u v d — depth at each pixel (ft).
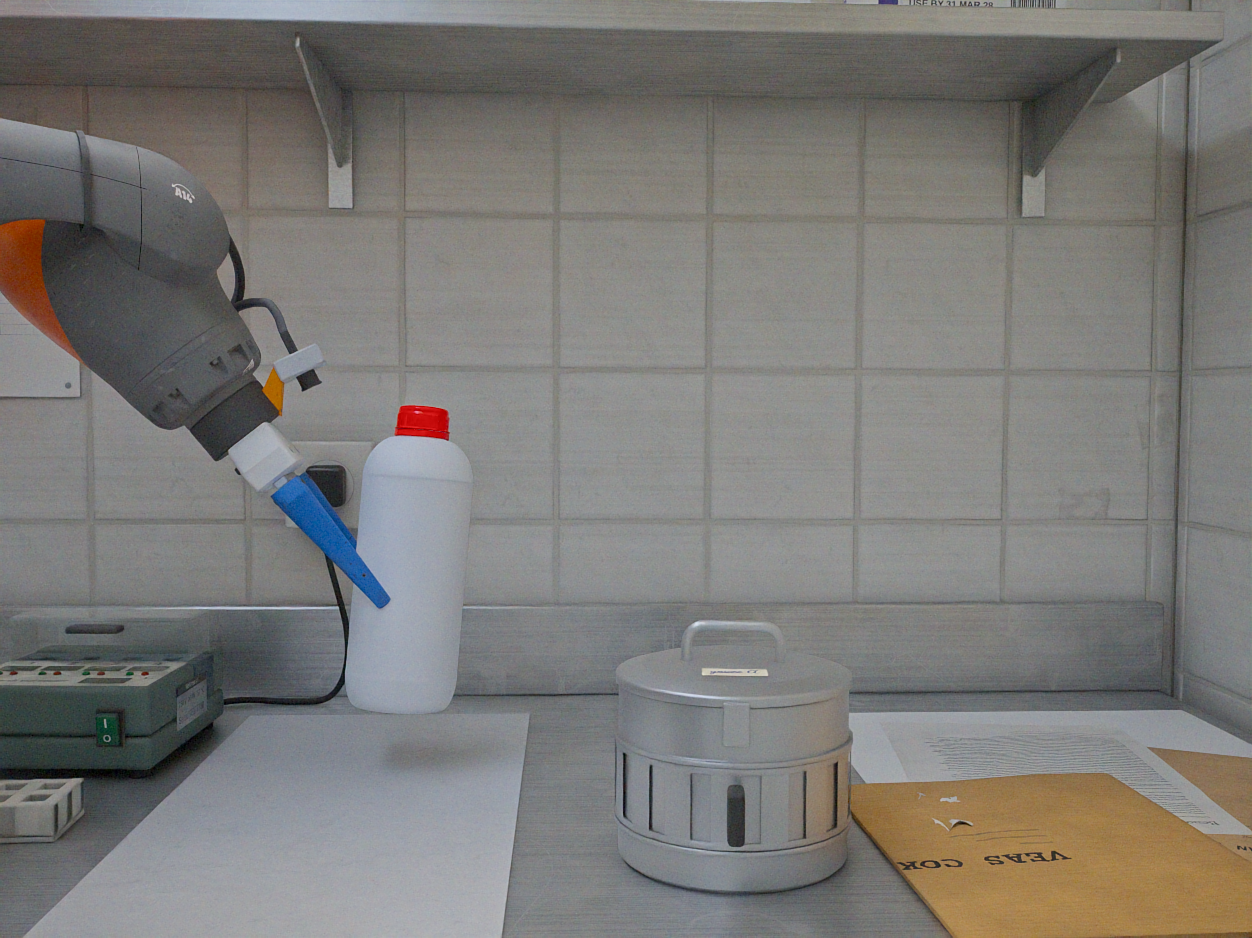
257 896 2.396
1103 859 2.565
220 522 4.099
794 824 2.451
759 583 4.192
